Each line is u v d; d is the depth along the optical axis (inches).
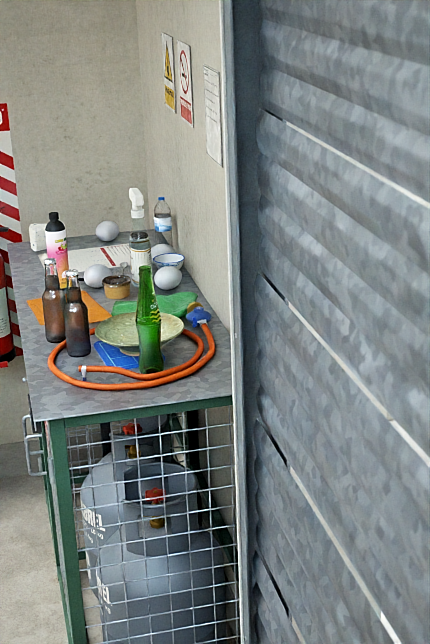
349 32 52.16
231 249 73.25
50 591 118.10
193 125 99.16
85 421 80.72
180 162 108.64
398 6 45.86
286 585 74.61
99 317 99.05
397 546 52.37
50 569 122.15
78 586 85.88
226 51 67.78
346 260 55.73
